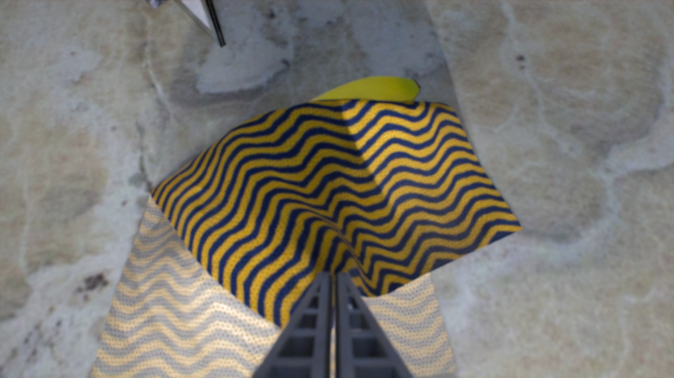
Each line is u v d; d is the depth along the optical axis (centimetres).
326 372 8.2
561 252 23.3
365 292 17.0
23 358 20.7
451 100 27.3
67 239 23.1
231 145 20.9
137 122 26.2
